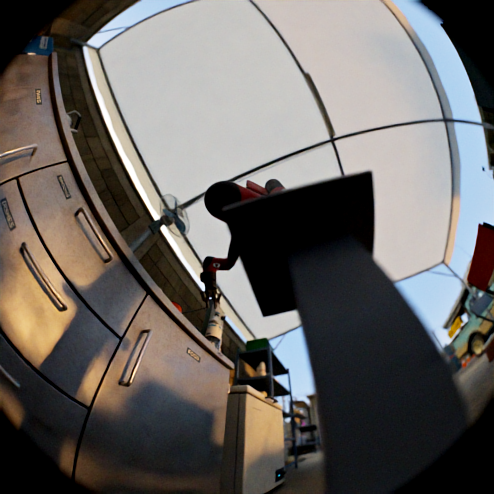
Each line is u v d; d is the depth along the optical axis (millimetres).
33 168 207
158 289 559
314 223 260
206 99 1572
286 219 259
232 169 1981
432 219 1968
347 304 136
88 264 351
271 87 1601
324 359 103
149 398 328
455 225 1756
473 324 1632
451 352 4036
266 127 1822
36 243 214
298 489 305
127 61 1158
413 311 97
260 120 1777
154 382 377
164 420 315
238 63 1411
